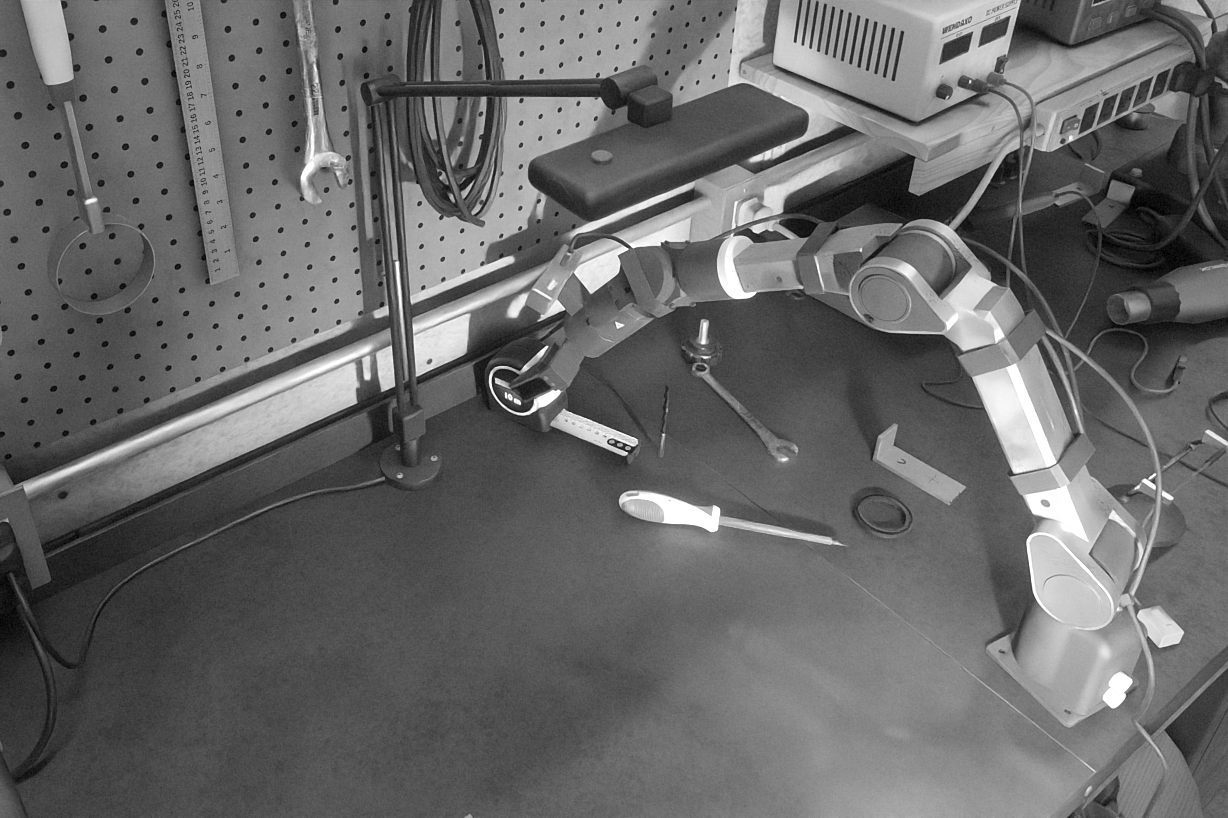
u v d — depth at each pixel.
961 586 1.118
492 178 1.143
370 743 0.987
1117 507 0.984
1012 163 1.755
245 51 0.981
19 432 1.015
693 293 1.112
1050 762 0.963
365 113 1.083
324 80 1.040
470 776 0.960
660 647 1.064
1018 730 0.988
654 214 1.440
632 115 0.741
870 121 1.271
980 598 1.105
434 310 1.250
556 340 1.310
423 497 1.227
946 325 0.923
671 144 0.717
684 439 1.296
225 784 0.957
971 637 1.068
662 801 0.939
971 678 1.032
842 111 1.299
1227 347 1.419
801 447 1.282
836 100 1.312
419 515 1.205
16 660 1.062
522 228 1.275
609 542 1.171
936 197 1.727
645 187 0.688
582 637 1.075
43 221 0.941
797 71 1.351
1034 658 1.016
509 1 1.125
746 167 1.509
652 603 1.106
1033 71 1.369
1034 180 1.765
